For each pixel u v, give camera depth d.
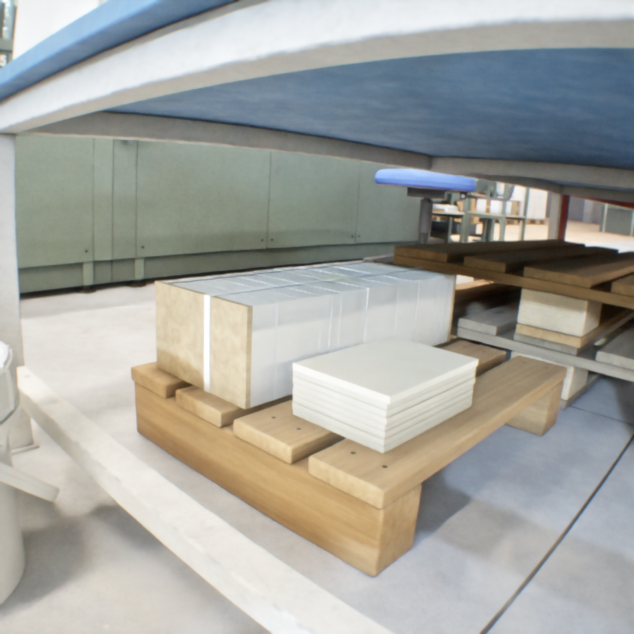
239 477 0.715
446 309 1.093
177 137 0.881
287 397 0.807
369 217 3.079
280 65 0.298
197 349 0.781
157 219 2.106
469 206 4.693
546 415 0.953
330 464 0.594
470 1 0.195
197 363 0.787
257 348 0.721
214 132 0.932
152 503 0.460
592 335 1.102
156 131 0.849
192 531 0.426
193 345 0.786
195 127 0.901
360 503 0.574
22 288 1.774
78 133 0.754
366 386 0.632
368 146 1.244
